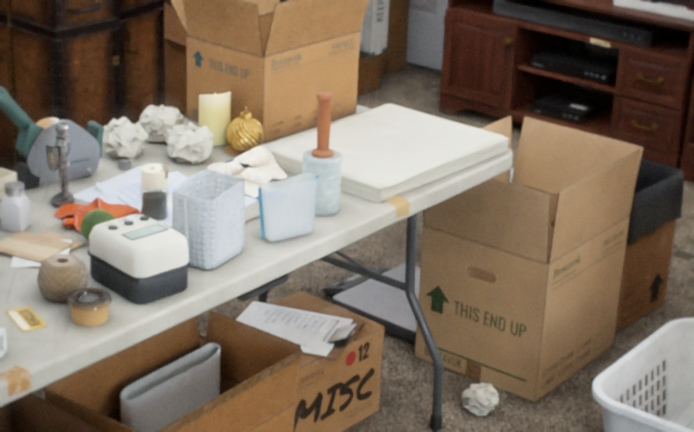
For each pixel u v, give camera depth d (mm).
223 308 4340
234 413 3205
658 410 3879
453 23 6019
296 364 3356
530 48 5961
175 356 3494
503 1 5915
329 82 3623
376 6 6273
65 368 2455
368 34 6298
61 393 3203
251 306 3769
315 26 3503
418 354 4082
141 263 2608
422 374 4013
